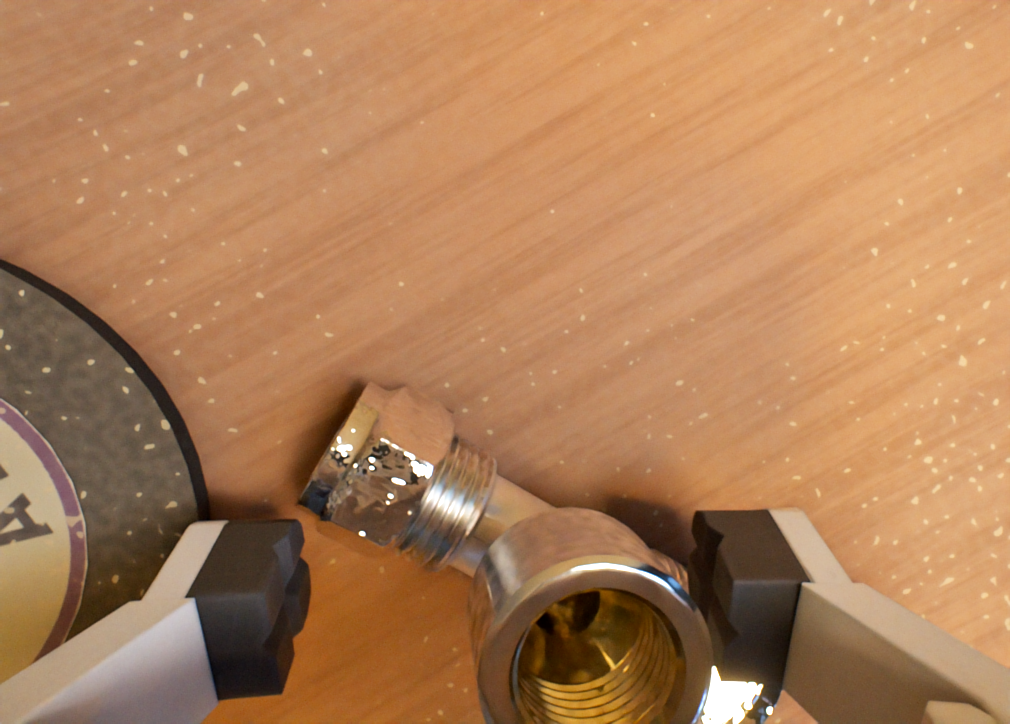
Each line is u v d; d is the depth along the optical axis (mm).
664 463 130
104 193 113
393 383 122
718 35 122
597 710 92
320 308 119
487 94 118
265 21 113
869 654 83
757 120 124
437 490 103
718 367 129
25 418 110
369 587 126
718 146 124
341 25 114
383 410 104
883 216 129
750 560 93
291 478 122
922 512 137
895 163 128
